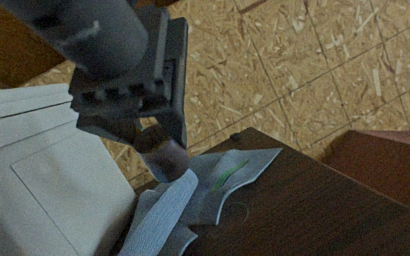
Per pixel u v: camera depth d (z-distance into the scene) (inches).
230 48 27.88
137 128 9.37
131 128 9.00
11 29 35.68
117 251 14.48
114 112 6.41
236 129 29.82
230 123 29.58
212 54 27.77
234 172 15.76
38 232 11.29
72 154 15.31
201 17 26.85
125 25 5.62
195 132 29.26
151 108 6.62
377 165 24.86
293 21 28.17
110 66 5.99
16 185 11.30
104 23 5.13
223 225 11.69
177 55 7.02
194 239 11.80
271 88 29.38
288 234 9.15
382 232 7.42
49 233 11.75
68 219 12.98
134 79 6.21
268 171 14.33
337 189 10.06
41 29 4.88
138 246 11.61
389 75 30.95
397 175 22.53
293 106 30.16
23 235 10.66
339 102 30.82
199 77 28.08
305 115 30.59
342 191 9.81
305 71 29.49
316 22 28.52
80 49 5.33
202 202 14.39
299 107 30.28
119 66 6.10
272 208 11.03
